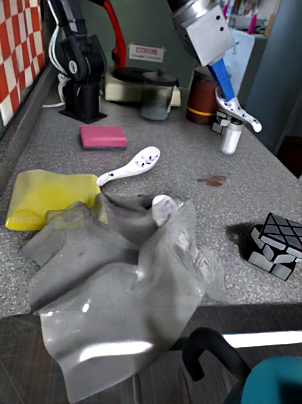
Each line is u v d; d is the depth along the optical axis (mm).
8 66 256
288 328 322
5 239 375
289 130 3072
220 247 416
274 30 2775
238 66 3992
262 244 380
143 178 539
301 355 306
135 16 2250
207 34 466
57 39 1184
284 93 2571
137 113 812
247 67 3786
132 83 841
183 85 2629
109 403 248
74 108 724
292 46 2491
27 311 301
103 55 674
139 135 694
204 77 731
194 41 471
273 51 2775
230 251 412
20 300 309
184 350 237
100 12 2204
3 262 346
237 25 4332
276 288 369
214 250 409
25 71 323
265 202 527
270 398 165
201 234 433
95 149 598
